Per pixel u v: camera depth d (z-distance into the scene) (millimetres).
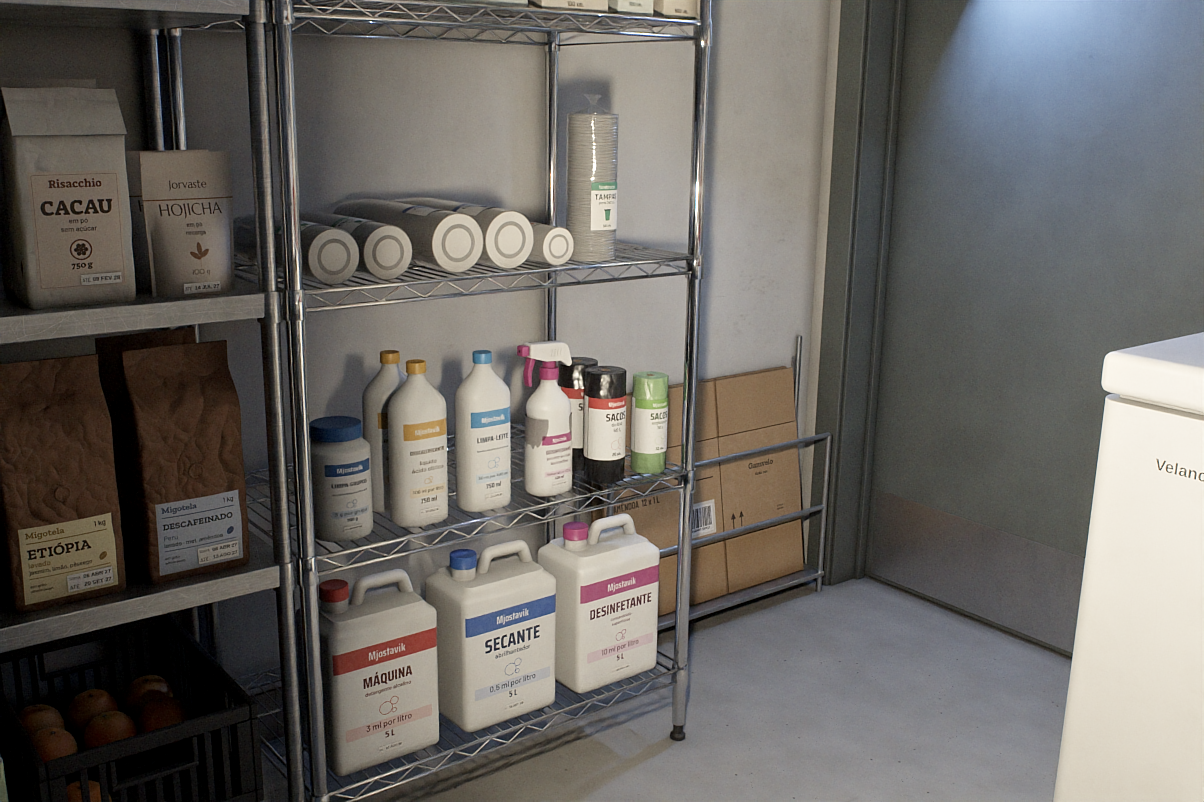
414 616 1832
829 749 2201
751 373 2776
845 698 2392
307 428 1625
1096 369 2424
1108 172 2343
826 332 2833
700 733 2251
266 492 2096
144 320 1460
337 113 2031
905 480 2861
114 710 1879
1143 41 2249
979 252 2607
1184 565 1528
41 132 1368
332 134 2033
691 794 2051
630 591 2099
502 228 1778
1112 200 2345
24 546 1452
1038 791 2071
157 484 1539
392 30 2047
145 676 1937
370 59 2047
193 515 1574
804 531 3001
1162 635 1566
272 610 2151
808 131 2739
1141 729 1608
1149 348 1595
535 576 1973
